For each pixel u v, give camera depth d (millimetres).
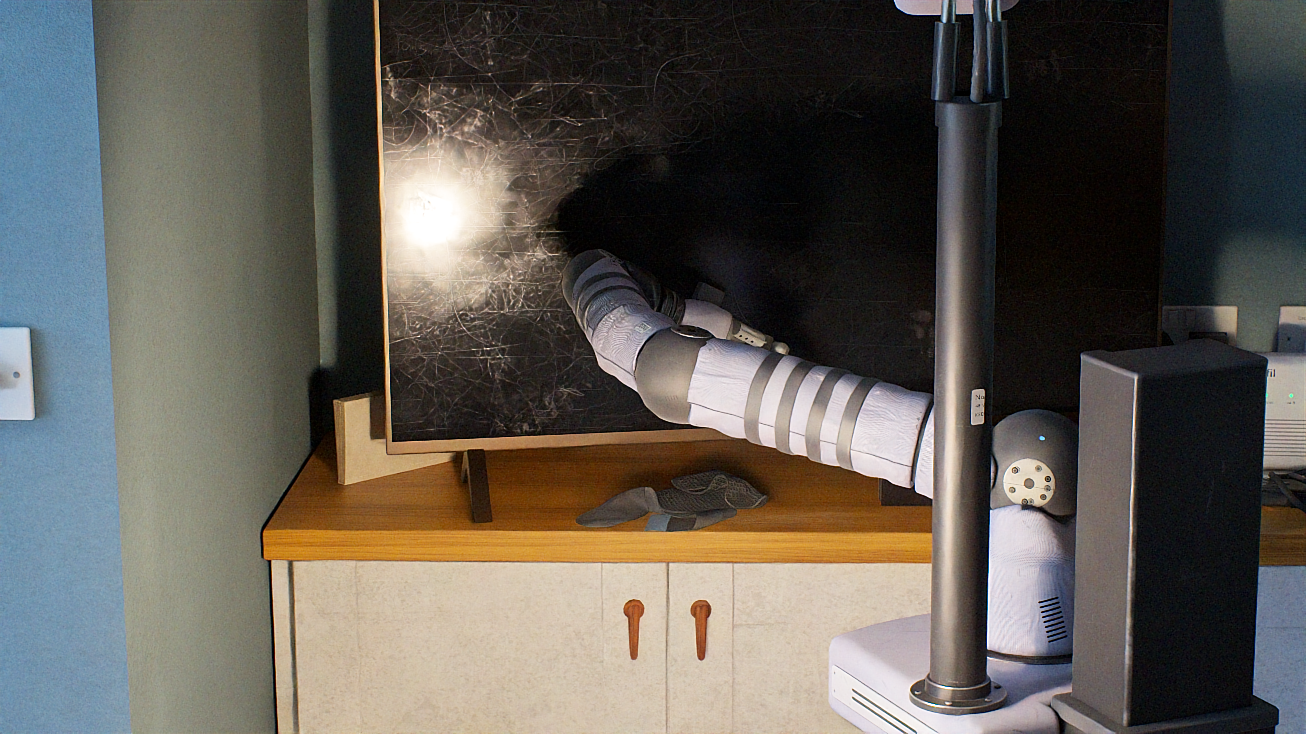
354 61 3530
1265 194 3517
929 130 3277
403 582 3214
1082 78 3290
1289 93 3486
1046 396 3374
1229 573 2411
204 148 2881
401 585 3215
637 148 3229
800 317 3305
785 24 3222
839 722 3239
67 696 2550
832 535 3157
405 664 3247
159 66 2668
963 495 2433
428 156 3194
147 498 2621
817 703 3235
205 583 2891
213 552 2932
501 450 3533
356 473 3381
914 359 3338
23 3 2404
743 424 2687
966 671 2471
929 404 2640
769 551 3165
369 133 3550
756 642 3221
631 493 3245
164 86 2691
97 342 2471
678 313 3060
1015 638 2600
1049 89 3287
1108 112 3305
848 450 2641
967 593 2454
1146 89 3305
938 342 2418
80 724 2556
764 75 3232
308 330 3531
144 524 2609
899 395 2644
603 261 3007
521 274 3242
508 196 3219
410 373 3249
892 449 2621
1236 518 2402
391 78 3167
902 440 2615
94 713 2553
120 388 2512
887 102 3261
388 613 3224
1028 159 3303
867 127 3264
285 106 3360
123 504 2524
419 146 3190
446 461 3478
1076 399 3381
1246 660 2439
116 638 2535
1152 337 3378
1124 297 3361
